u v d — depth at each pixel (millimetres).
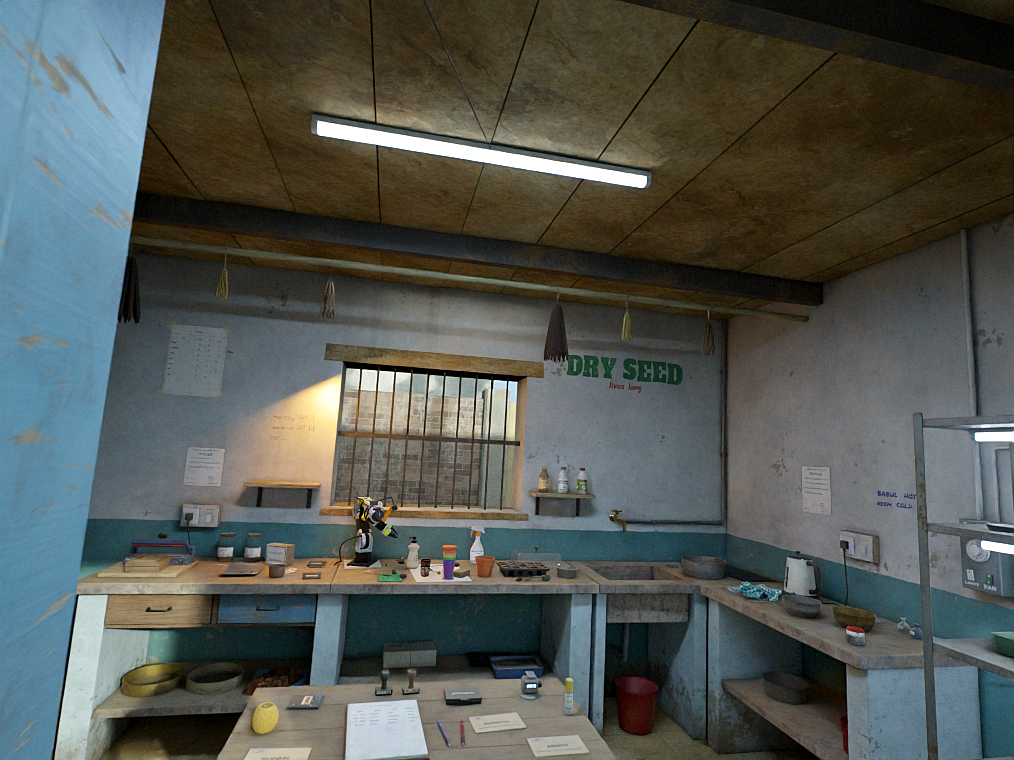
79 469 415
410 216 2516
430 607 3352
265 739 1423
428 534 3400
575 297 3670
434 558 3391
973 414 2232
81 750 2420
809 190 2098
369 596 3284
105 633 2519
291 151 2010
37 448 356
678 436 3843
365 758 1327
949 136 1717
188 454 3161
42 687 390
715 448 3893
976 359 2267
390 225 2631
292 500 3255
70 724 2423
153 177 2266
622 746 2921
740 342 3843
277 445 3273
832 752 2242
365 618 3265
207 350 3249
